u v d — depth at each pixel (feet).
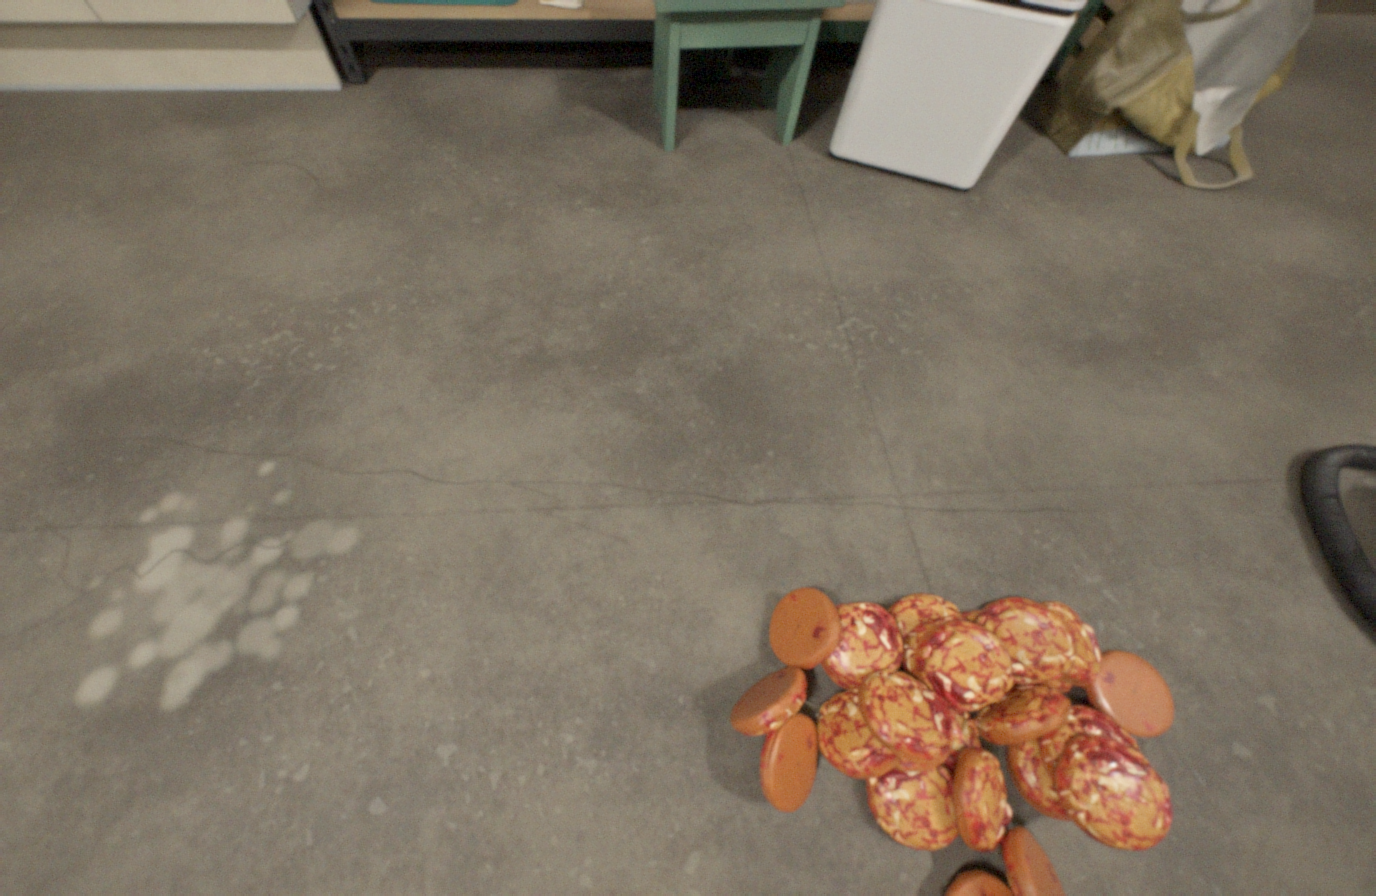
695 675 2.009
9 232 3.144
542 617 2.102
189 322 2.827
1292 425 2.664
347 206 3.339
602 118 3.916
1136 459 2.541
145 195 3.345
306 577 2.159
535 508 2.337
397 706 1.931
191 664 1.985
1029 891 1.510
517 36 3.848
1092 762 1.593
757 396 2.673
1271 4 3.489
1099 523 2.367
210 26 3.643
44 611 2.067
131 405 2.555
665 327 2.892
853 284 3.097
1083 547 2.308
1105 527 2.358
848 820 1.792
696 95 4.111
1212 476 2.504
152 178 3.432
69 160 3.506
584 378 2.704
